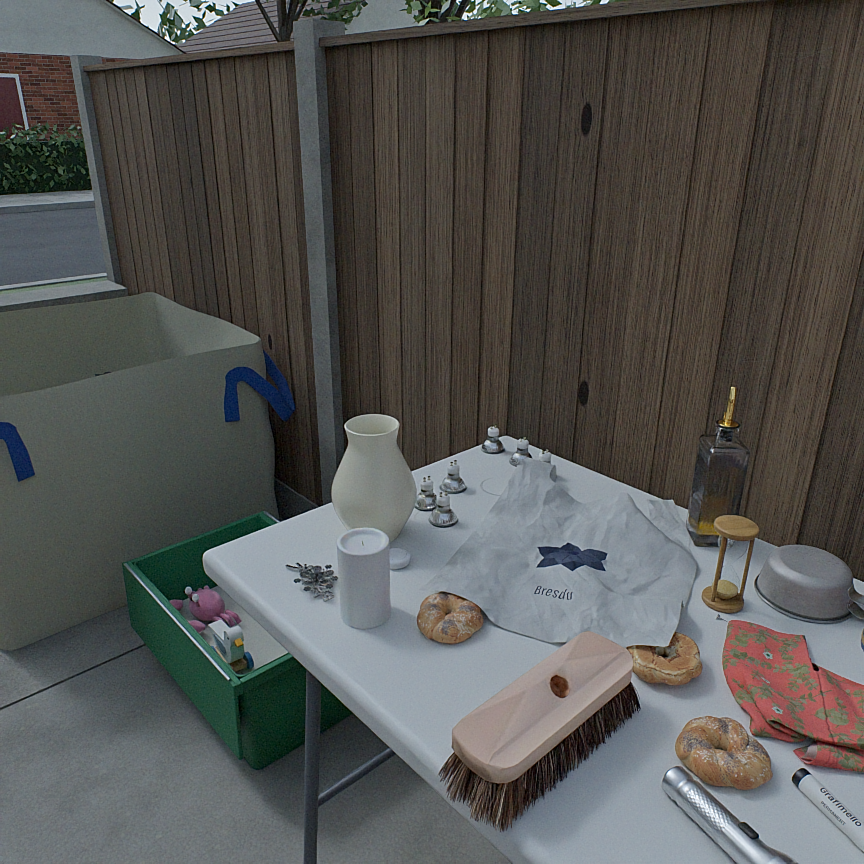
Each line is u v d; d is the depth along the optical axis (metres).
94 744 1.735
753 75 1.102
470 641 0.955
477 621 0.961
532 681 0.769
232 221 2.418
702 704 0.854
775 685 0.862
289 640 0.975
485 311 1.655
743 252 1.185
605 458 1.506
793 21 1.046
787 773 0.765
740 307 1.212
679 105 1.200
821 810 0.720
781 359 1.184
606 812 0.722
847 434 1.137
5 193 12.997
